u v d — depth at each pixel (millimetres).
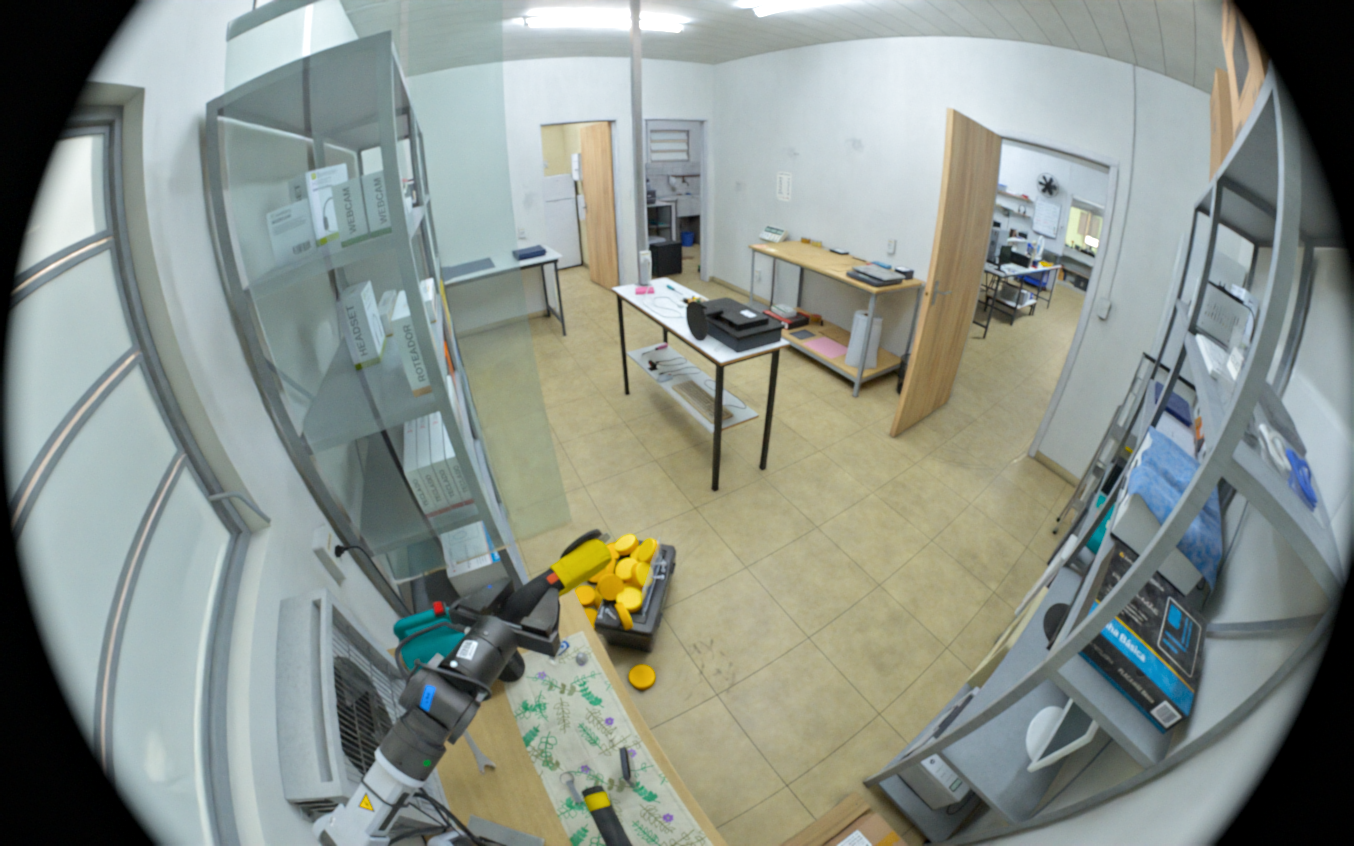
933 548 1915
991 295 4824
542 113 3473
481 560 1182
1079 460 2100
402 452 1215
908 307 3146
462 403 1456
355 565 861
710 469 2488
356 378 931
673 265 5696
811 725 1264
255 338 539
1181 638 322
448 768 572
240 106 368
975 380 3362
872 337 3001
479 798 532
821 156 3342
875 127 2747
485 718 685
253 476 502
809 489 2330
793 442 2684
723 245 5088
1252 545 278
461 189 3471
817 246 3675
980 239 2251
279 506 573
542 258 3614
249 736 219
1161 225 1175
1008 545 1857
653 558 1625
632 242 4712
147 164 160
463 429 1286
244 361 536
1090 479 2032
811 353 3416
